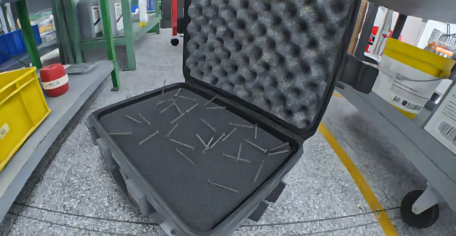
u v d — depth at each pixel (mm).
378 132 581
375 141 538
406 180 380
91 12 944
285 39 320
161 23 2444
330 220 343
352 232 309
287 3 271
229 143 381
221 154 358
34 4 1121
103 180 473
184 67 577
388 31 856
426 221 228
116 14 962
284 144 364
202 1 419
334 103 767
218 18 411
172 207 276
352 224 323
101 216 395
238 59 416
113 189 452
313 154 510
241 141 384
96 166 511
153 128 428
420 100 295
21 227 362
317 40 262
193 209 272
